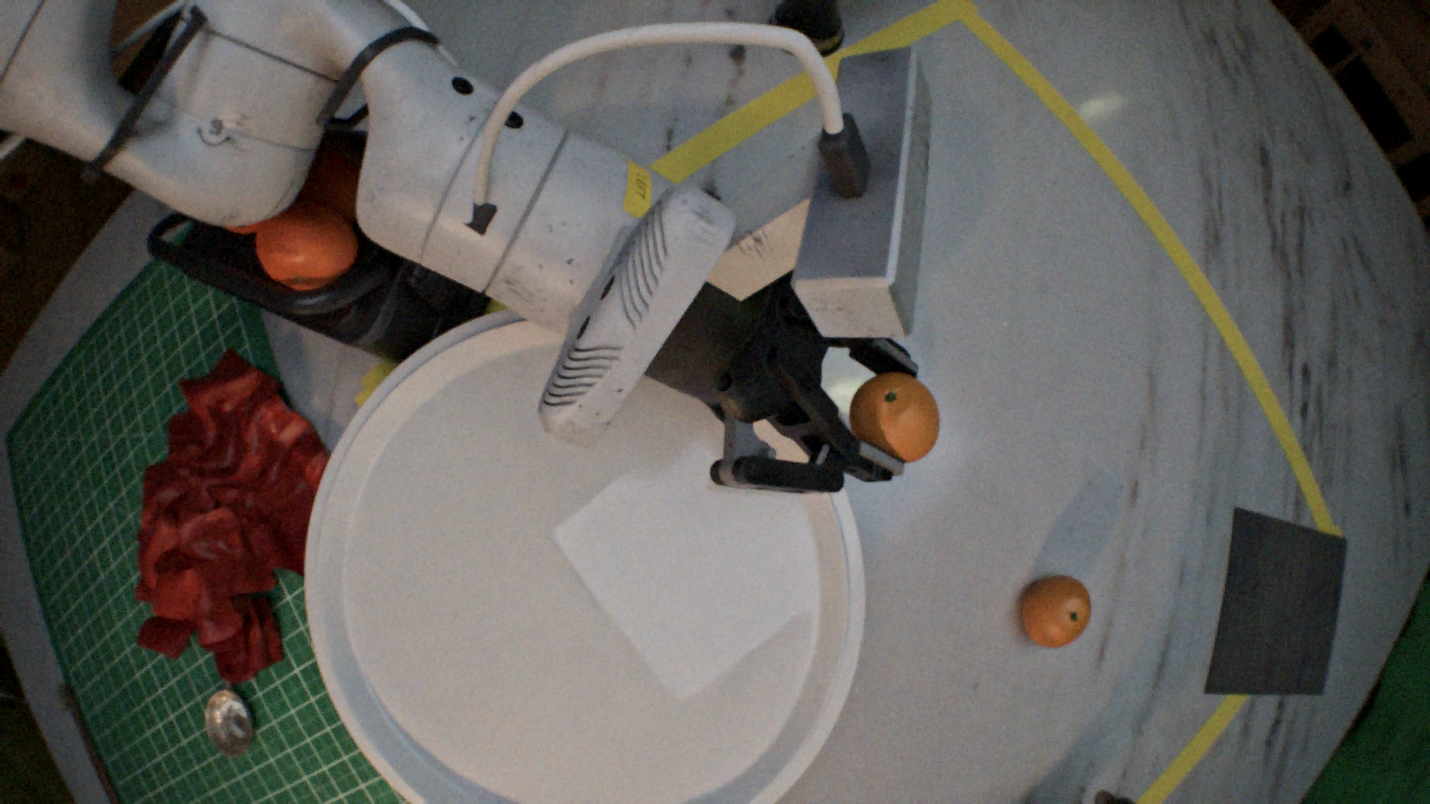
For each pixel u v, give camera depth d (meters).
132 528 0.368
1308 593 0.372
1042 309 0.400
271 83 0.131
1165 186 0.418
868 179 0.131
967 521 0.381
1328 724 0.360
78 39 0.075
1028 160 0.415
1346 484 0.389
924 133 0.148
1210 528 0.382
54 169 1.376
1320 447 0.392
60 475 0.371
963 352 0.395
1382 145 1.124
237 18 0.112
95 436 0.376
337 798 0.348
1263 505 0.385
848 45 0.425
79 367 0.384
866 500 0.382
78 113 0.086
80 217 1.344
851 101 0.144
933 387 0.392
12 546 0.362
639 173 0.192
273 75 0.130
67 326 0.391
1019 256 0.405
